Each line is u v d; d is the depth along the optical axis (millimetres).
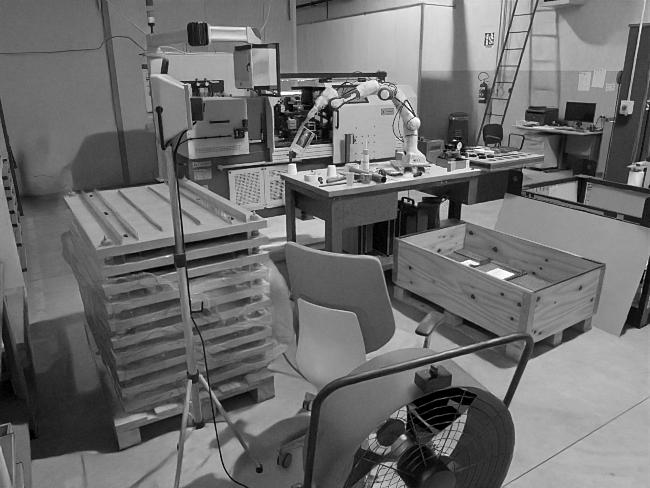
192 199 2807
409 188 3791
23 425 2170
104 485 2106
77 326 3454
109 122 7490
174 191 1721
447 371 1368
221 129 5055
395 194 3737
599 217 3451
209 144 5035
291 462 2235
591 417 2497
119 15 7155
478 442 1713
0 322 1671
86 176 7535
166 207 2683
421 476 1412
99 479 2138
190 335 1902
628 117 5237
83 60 7083
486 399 1613
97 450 2306
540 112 9063
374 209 3674
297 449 2313
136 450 2307
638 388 2719
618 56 7812
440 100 11335
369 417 1341
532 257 3632
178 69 5814
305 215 5408
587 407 2573
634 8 7473
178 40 4532
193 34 4242
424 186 3864
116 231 2170
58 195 7229
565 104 8743
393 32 11030
